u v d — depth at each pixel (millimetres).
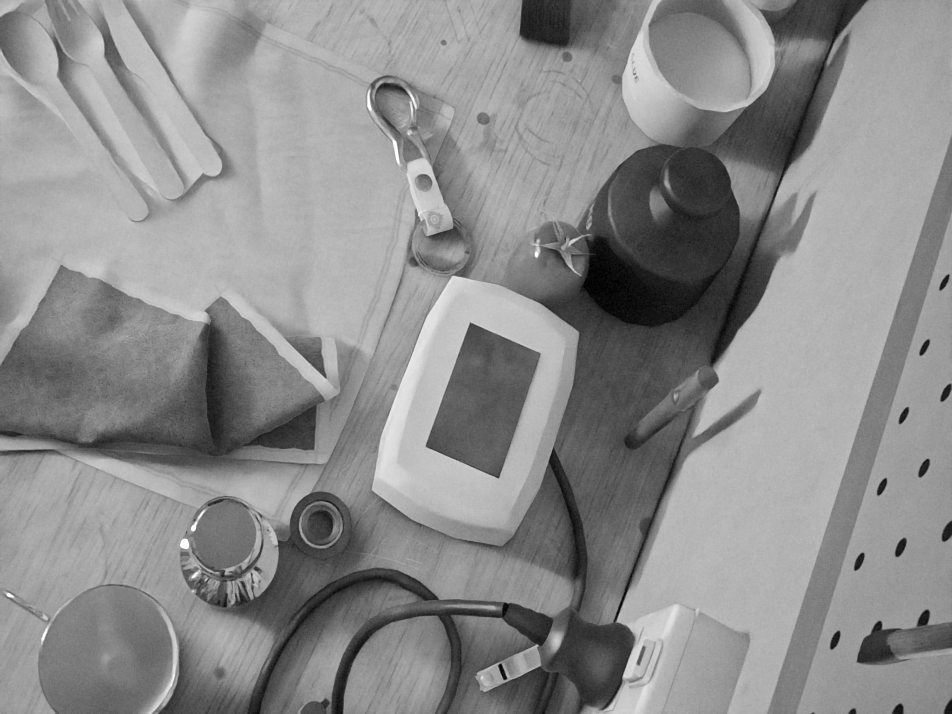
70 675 634
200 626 692
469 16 849
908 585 336
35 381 707
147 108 780
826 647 370
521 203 811
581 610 734
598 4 872
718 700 490
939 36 637
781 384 627
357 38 827
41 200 750
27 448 701
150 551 699
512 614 535
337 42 824
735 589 549
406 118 809
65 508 698
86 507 701
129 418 696
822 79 880
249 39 809
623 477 765
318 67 814
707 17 841
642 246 733
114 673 656
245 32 808
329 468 733
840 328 575
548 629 534
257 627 697
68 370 714
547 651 530
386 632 709
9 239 739
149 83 784
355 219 785
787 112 872
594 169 829
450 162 811
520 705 711
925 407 380
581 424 771
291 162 789
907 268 522
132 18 800
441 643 713
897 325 502
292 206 780
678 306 776
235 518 623
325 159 794
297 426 734
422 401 708
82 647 645
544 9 848
